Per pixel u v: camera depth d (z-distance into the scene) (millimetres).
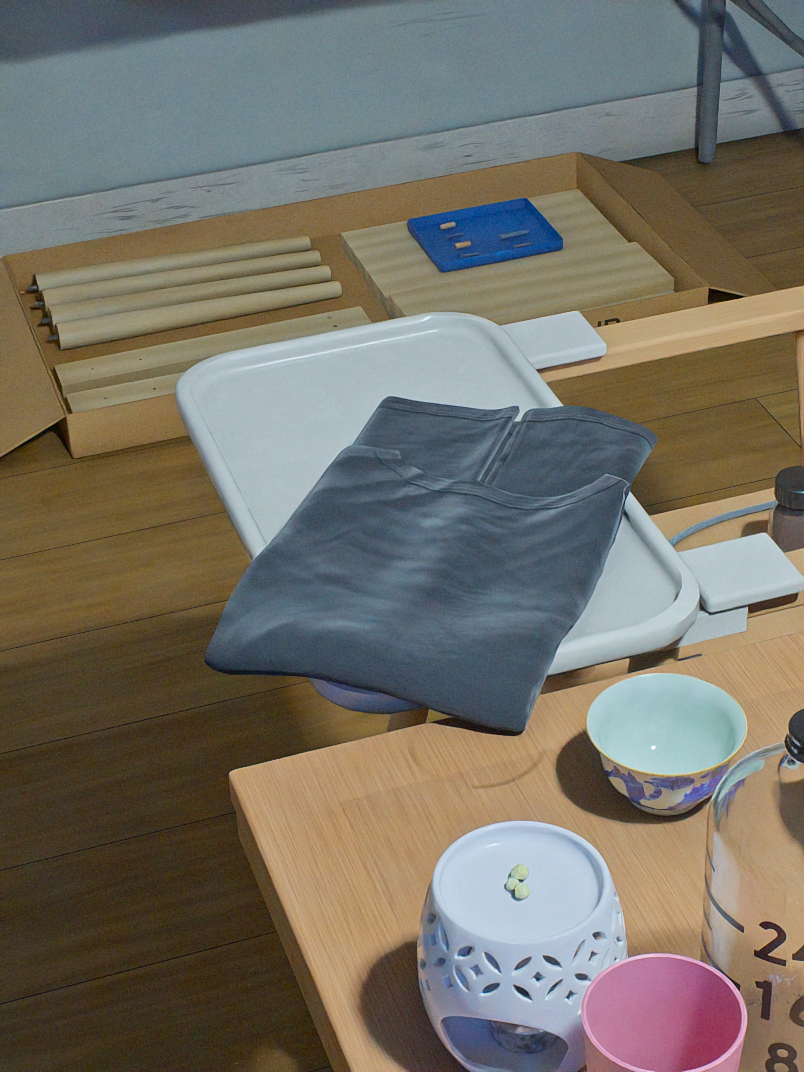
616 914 1056
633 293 3233
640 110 3645
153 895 2284
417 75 3492
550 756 1290
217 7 3325
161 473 2950
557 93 3589
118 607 2703
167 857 2331
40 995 2174
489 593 1399
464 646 1330
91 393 3083
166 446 3006
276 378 1667
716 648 1679
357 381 1659
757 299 1756
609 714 1257
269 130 3461
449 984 1053
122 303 3271
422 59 3480
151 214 3463
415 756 1295
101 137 3378
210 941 2226
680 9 3579
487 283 3255
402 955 1163
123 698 2556
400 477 1522
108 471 2959
